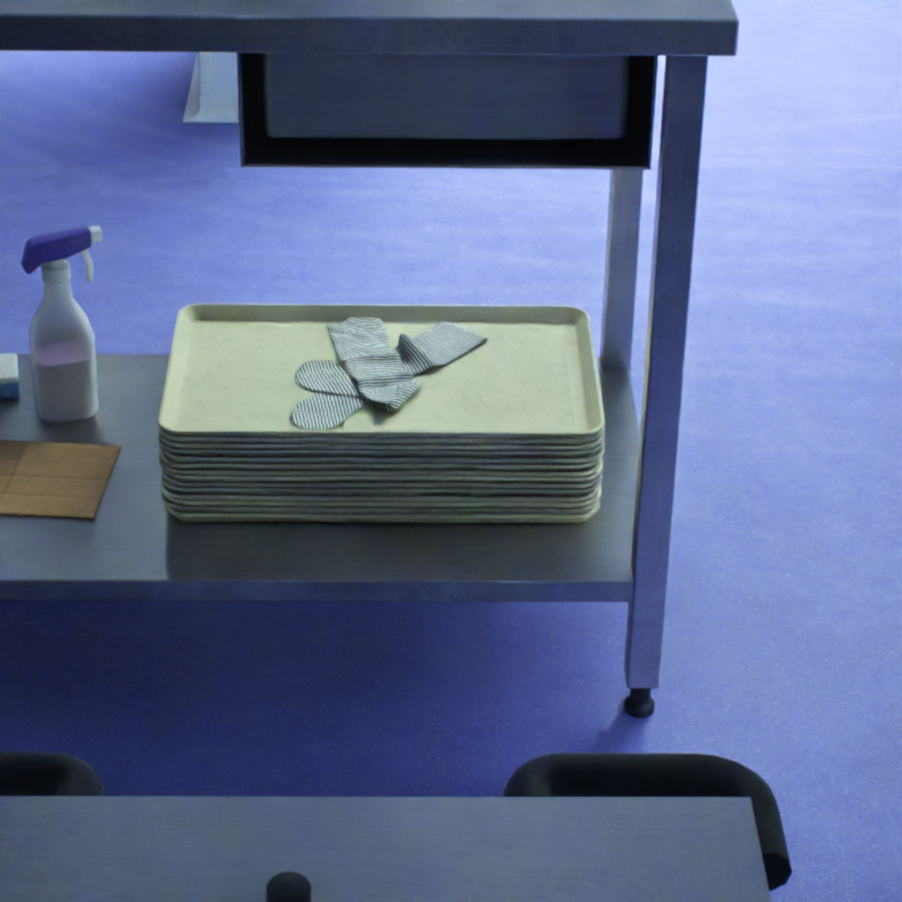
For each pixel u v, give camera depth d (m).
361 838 1.216
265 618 2.927
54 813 1.229
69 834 1.215
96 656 2.853
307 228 3.909
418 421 2.729
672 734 2.735
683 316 2.473
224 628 2.907
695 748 2.713
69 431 2.931
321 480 2.715
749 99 4.426
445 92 2.426
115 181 4.062
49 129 4.255
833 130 4.303
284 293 3.701
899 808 2.624
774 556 3.066
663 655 2.871
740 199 4.034
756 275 3.780
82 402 2.940
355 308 2.947
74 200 3.992
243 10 2.274
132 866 1.194
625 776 1.283
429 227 3.919
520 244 3.867
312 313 2.945
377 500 2.726
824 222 3.958
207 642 2.881
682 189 2.394
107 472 2.841
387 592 2.660
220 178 4.079
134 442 2.910
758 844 1.216
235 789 2.637
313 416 2.730
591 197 4.032
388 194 4.031
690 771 1.285
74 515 2.756
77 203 3.982
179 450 2.686
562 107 2.437
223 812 1.232
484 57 2.406
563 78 2.420
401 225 3.924
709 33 2.278
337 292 3.707
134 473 2.846
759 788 1.269
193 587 2.652
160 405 2.991
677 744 2.719
